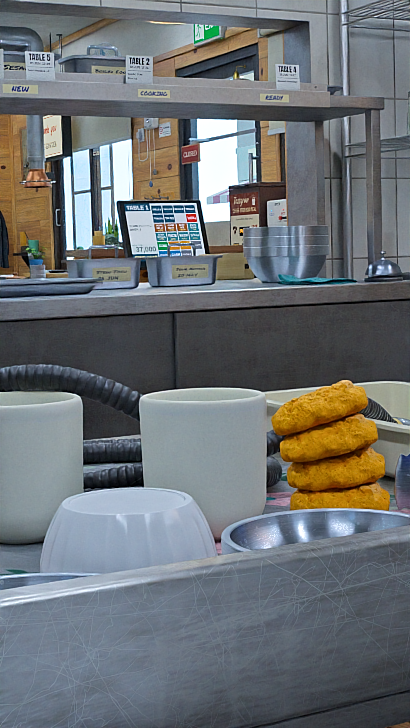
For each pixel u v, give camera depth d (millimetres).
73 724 417
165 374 2353
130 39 7764
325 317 2491
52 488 736
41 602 409
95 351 2282
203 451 718
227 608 442
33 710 410
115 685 424
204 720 441
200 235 4646
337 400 781
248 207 5640
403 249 3092
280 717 456
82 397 2276
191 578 434
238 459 724
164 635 431
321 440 775
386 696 480
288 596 454
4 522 732
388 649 477
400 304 2576
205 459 718
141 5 2715
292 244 2660
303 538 627
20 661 407
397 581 477
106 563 625
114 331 2297
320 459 790
